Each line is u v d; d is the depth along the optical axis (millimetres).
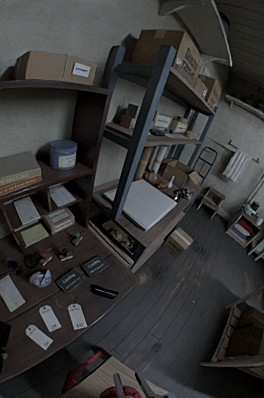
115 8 269
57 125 536
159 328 1018
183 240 1674
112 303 544
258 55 689
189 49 384
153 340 916
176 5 286
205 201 2626
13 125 391
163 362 744
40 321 388
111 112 703
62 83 285
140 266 1437
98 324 954
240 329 790
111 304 539
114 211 785
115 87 608
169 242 1726
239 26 447
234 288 1479
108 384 324
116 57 445
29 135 467
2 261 506
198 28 464
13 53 217
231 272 1696
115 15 300
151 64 415
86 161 602
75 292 538
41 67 228
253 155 2015
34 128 465
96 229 898
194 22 415
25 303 419
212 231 2337
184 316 1141
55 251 659
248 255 2058
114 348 810
